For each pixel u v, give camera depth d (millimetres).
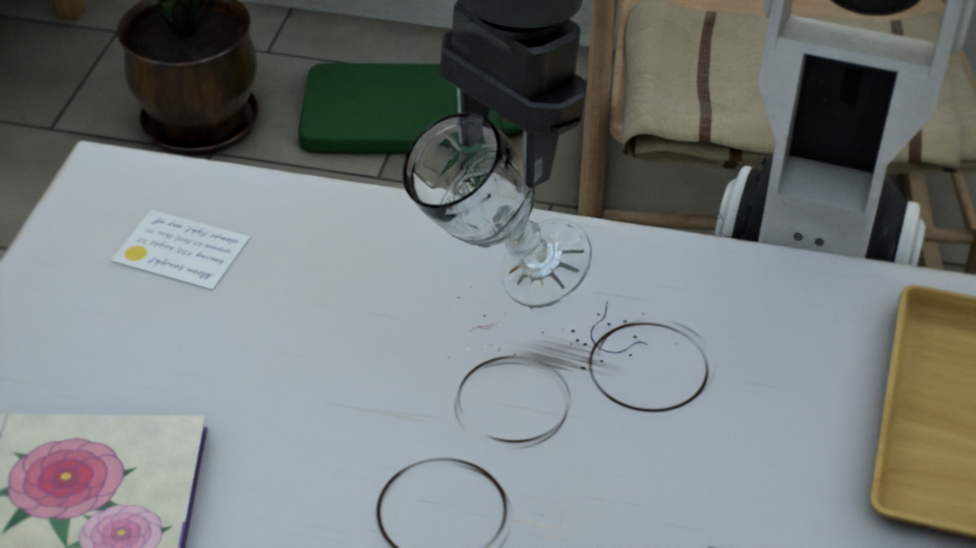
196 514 1178
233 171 1471
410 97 2662
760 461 1215
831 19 2166
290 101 2711
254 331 1318
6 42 2839
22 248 1394
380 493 1190
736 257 1384
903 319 1303
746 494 1192
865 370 1285
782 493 1192
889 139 1353
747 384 1274
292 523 1172
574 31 1033
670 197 2525
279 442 1230
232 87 2523
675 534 1165
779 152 1400
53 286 1358
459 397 1264
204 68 2474
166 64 2449
